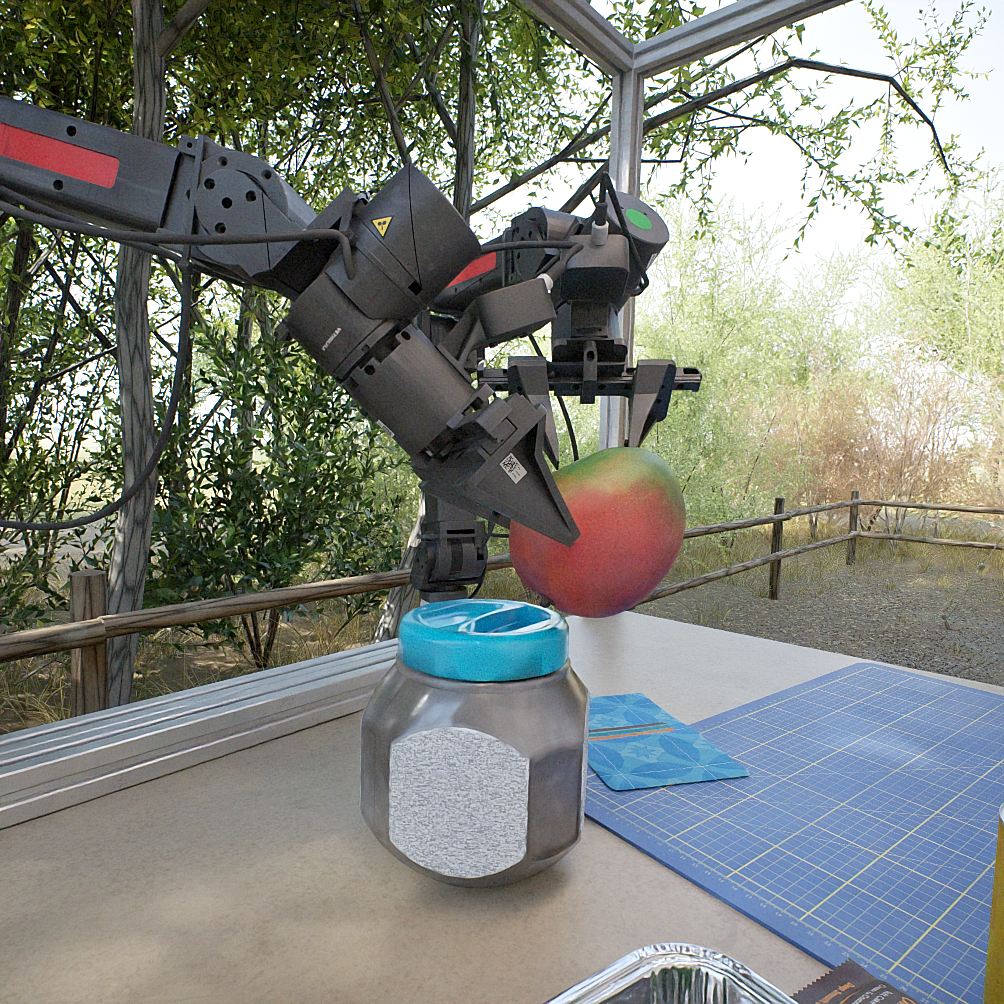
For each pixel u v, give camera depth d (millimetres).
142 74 1937
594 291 492
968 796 560
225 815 506
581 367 518
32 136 375
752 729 686
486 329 400
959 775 598
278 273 382
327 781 562
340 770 582
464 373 400
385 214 359
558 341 512
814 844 484
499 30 3112
